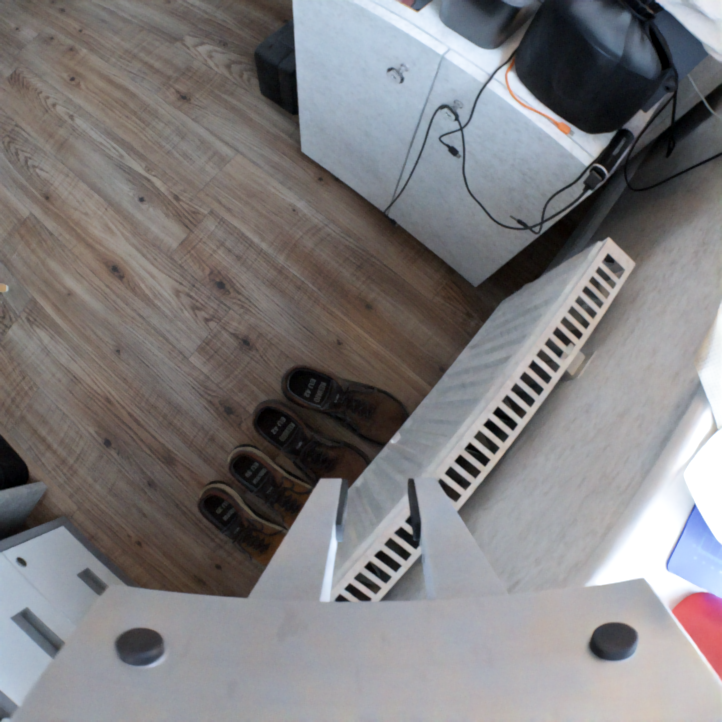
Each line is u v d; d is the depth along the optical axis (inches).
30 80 48.62
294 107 47.50
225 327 47.80
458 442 22.77
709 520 9.83
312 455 43.06
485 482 25.79
